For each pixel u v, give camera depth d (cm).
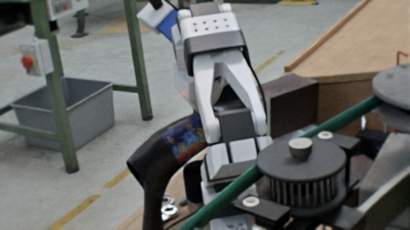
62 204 257.1
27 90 410.4
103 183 271.3
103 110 321.3
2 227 243.7
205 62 53.0
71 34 550.1
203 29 54.4
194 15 56.4
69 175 282.4
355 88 90.9
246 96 51.4
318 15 513.8
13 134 338.1
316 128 47.1
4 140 331.2
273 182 41.1
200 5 57.3
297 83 88.0
